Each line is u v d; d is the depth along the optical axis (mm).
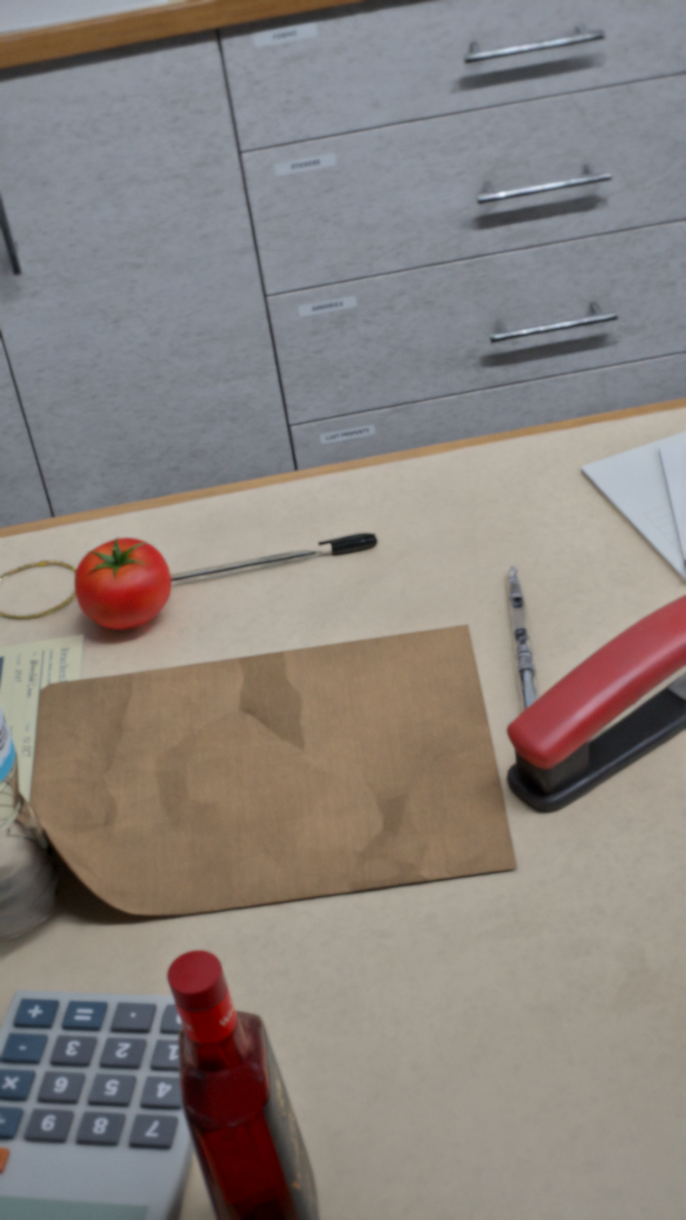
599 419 1159
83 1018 809
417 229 2190
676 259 2264
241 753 955
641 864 855
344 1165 747
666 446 1110
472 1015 799
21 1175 746
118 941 863
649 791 892
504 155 2142
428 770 925
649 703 931
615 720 897
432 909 852
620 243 2239
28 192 2090
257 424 2338
